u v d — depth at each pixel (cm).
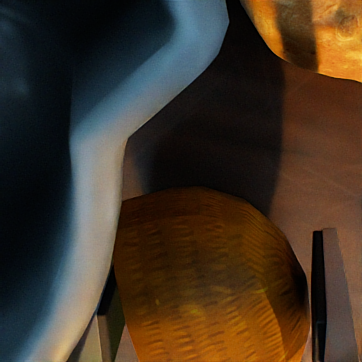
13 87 19.2
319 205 20.7
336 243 17.2
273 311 16.5
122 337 22.1
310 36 17.0
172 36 10.4
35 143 18.5
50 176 17.1
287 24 17.0
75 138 10.7
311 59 17.8
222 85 20.0
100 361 15.9
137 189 20.9
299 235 21.0
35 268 13.6
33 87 18.7
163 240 16.6
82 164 10.7
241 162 20.5
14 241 16.2
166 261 16.3
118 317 16.6
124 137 10.6
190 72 10.3
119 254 16.7
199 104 20.2
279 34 17.5
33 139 18.6
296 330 17.2
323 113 20.0
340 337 14.4
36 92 18.7
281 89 19.9
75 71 14.4
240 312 16.2
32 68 18.7
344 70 17.6
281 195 20.7
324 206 20.7
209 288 16.1
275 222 20.9
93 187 10.8
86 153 10.6
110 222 10.9
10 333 12.6
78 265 11.1
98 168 10.7
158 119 20.3
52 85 18.1
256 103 20.1
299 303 17.2
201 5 10.0
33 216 16.4
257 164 20.5
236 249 16.5
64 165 15.7
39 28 17.9
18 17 18.3
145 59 10.6
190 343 16.0
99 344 15.8
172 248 16.4
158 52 10.4
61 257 11.5
